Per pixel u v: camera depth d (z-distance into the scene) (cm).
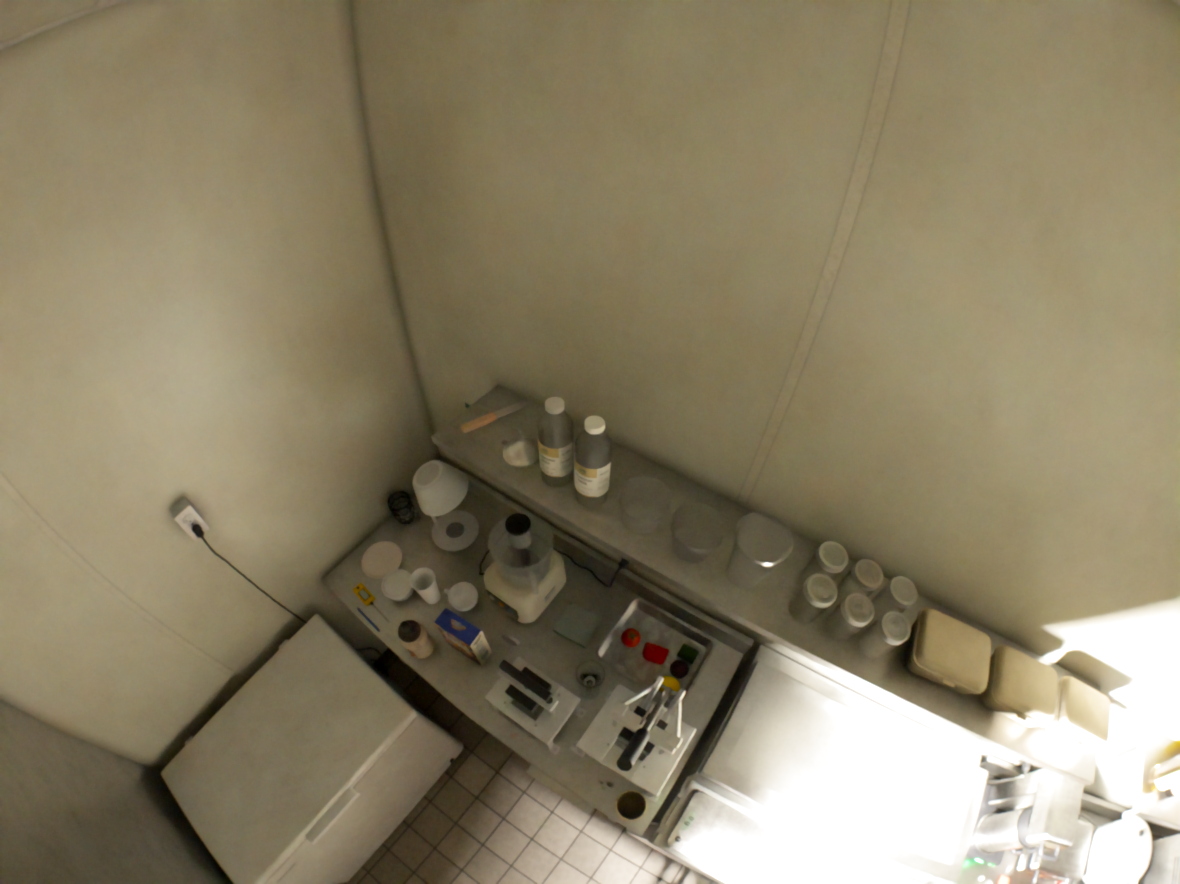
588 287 95.7
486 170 90.0
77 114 39.9
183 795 95.0
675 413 103.9
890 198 53.9
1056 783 74.1
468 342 132.3
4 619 51.8
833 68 47.0
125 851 54.6
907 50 39.9
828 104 50.6
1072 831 62.0
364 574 160.5
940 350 62.2
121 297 67.4
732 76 55.0
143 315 73.9
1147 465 46.1
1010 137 38.9
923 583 90.0
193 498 101.9
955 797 95.6
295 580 147.0
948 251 53.2
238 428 108.3
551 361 116.9
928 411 69.0
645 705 116.1
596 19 58.2
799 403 83.9
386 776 133.0
